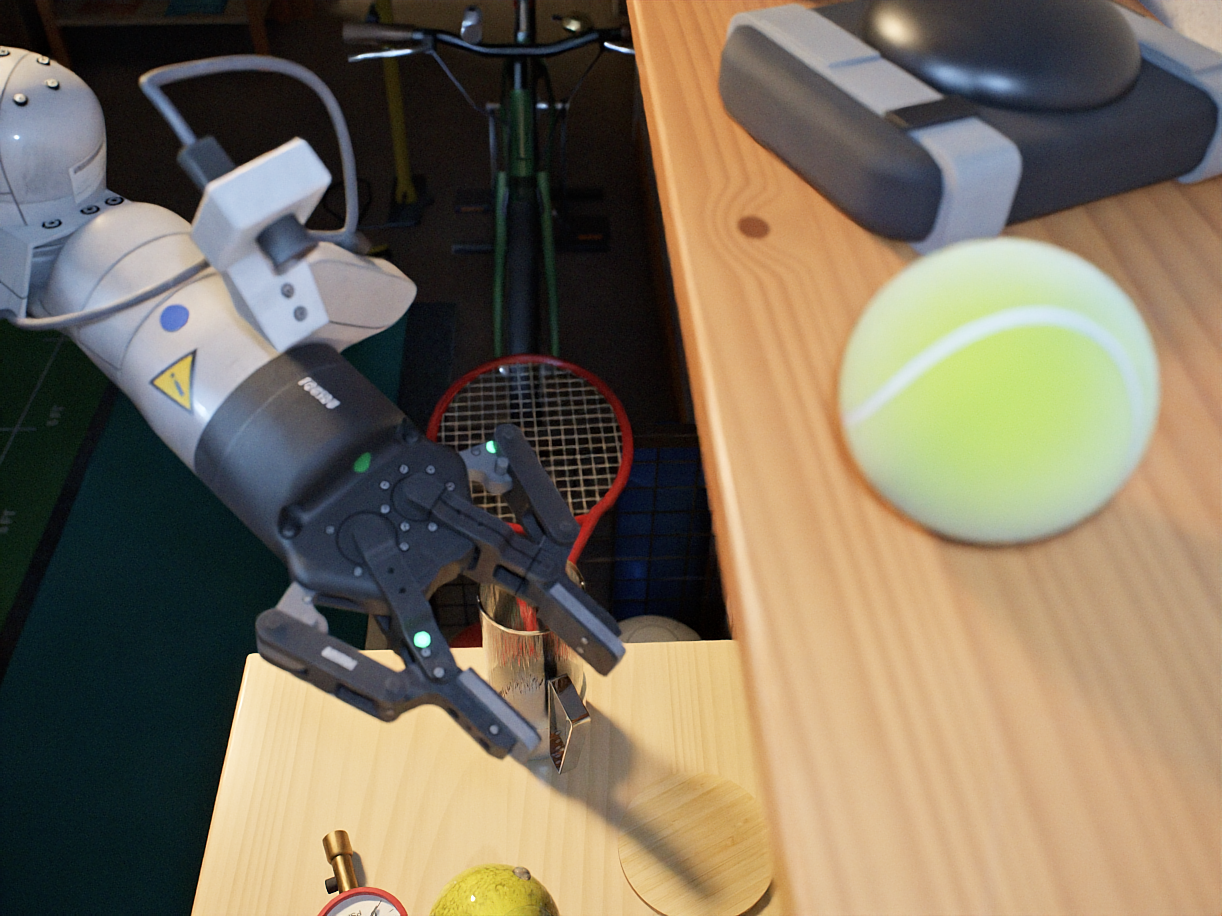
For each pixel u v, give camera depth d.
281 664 0.384
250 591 1.914
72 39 3.628
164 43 3.611
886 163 0.308
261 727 0.718
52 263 0.462
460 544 0.409
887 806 0.194
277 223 0.326
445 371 2.376
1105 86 0.326
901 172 0.307
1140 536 0.243
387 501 0.410
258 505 0.393
